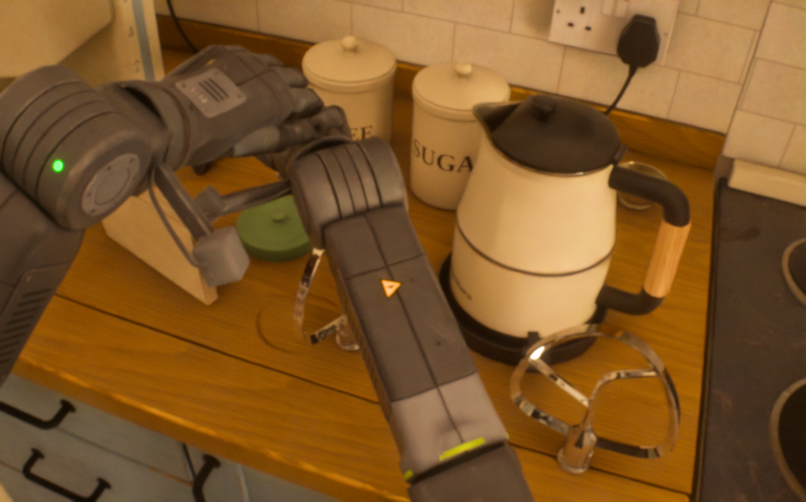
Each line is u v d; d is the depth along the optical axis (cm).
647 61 90.4
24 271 38.9
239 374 71.7
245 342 74.8
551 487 64.1
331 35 110.0
